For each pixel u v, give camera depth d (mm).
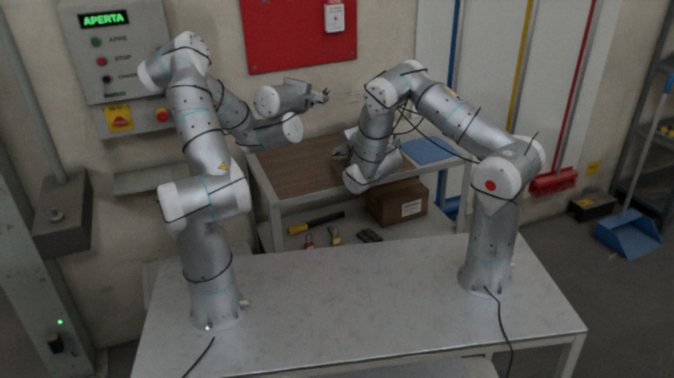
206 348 1258
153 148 1938
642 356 2235
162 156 1968
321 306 1378
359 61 2082
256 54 1890
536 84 2509
